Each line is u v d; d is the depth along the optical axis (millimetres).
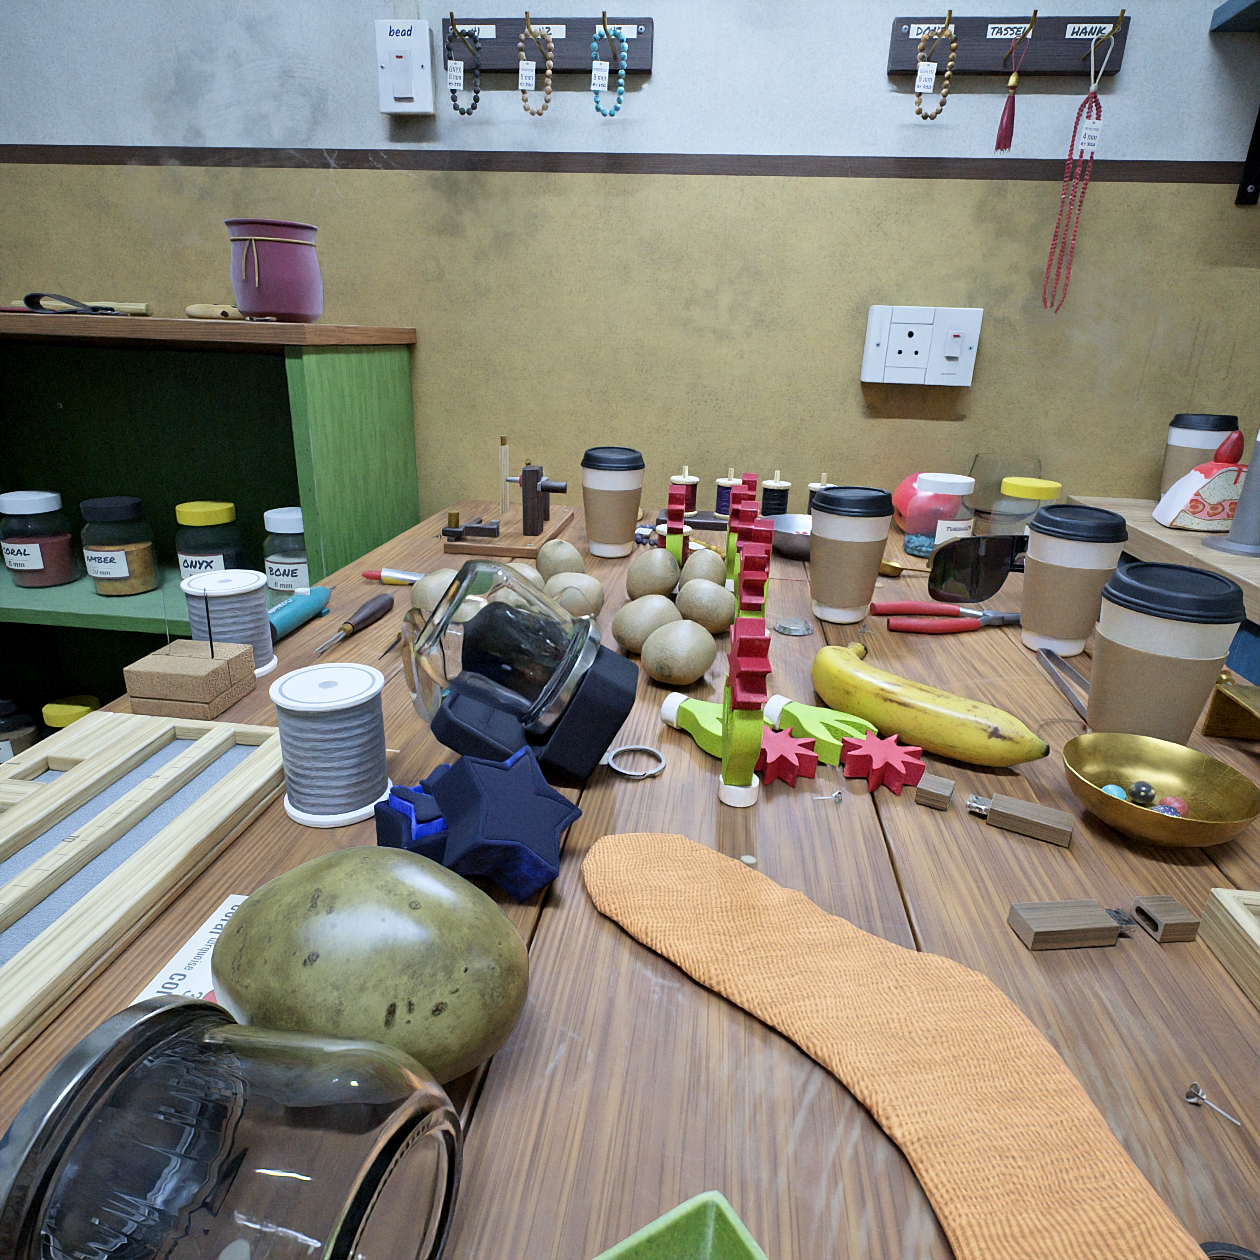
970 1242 203
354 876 233
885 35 878
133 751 402
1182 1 838
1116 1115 247
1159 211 903
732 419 1032
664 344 1012
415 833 327
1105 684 444
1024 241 928
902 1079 247
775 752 425
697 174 944
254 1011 218
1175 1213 219
